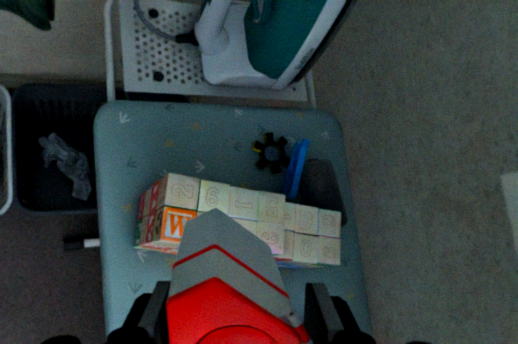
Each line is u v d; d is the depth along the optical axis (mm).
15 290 1188
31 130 1258
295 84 653
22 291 1194
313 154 614
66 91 1122
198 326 141
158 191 421
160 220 394
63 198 1282
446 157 515
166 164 525
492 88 459
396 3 577
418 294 559
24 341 1171
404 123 573
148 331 136
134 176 507
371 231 636
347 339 125
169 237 386
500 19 447
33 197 1250
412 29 555
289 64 560
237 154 566
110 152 501
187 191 400
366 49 633
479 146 475
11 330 1164
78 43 980
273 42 524
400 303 588
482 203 474
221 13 494
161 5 590
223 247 164
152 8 582
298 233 473
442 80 516
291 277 562
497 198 458
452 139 507
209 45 559
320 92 739
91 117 1366
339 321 139
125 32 561
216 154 554
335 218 496
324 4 465
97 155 499
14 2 686
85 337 1234
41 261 1228
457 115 499
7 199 1021
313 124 624
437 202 529
